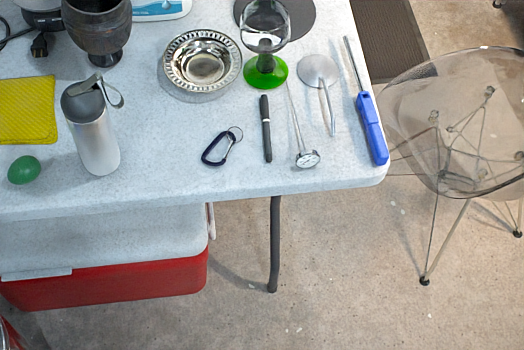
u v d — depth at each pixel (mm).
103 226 1490
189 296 1783
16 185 1106
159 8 1260
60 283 1558
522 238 1897
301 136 1147
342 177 1133
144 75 1229
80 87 960
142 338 1723
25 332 1722
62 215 1118
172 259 1514
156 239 1475
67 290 1620
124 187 1109
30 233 1477
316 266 1837
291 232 1886
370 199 1947
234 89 1218
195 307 1768
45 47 1225
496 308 1790
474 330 1758
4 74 1221
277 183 1123
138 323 1742
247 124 1180
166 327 1739
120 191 1105
